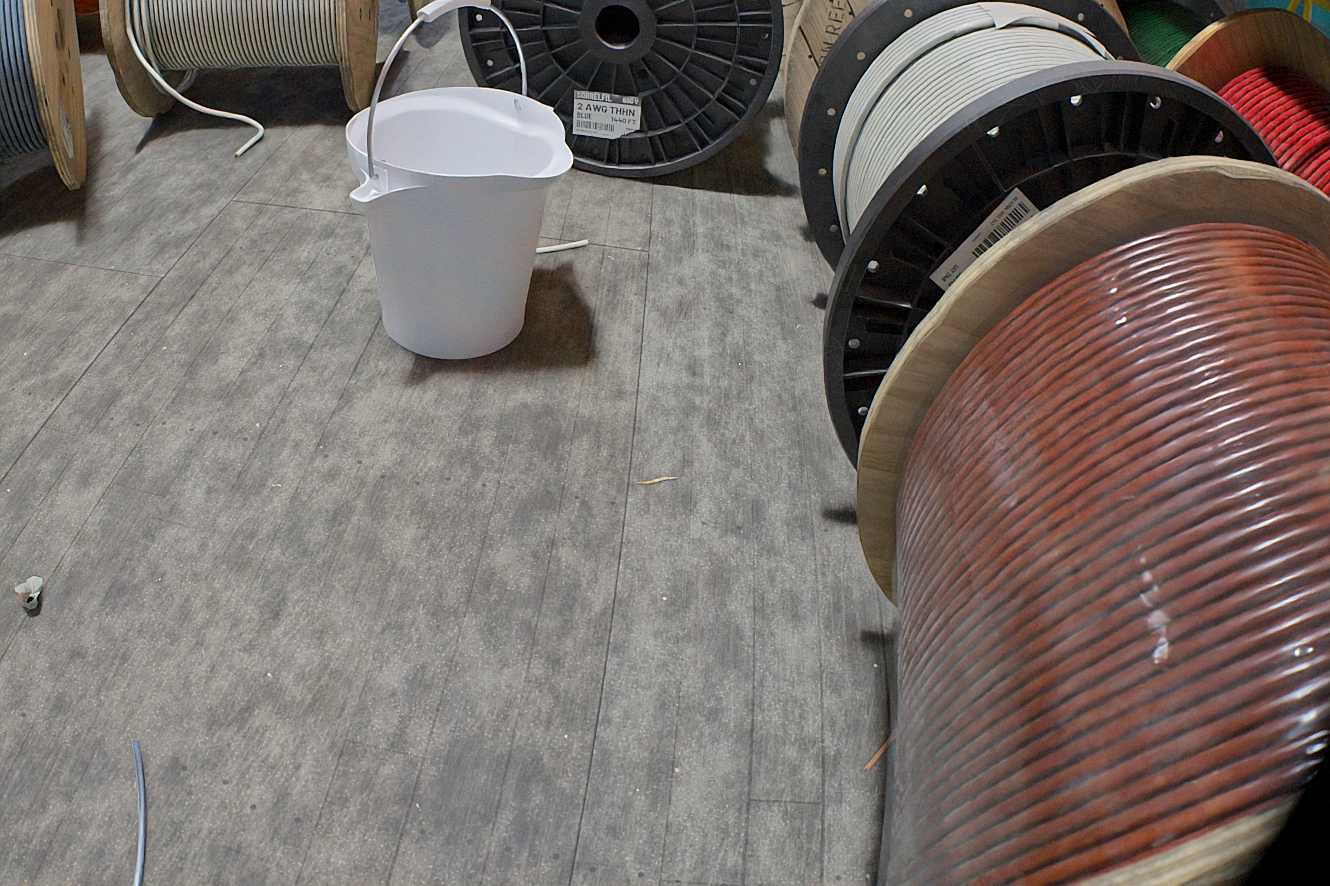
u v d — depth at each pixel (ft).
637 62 4.700
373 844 1.975
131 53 5.045
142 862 1.842
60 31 4.617
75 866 1.806
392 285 3.536
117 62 4.834
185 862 1.874
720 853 1.932
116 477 3.037
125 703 2.271
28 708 2.203
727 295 4.096
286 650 2.485
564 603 2.663
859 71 3.260
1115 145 1.900
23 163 5.246
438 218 3.188
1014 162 2.072
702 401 3.467
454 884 1.885
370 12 5.762
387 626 2.578
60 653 2.387
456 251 3.288
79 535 2.794
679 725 2.284
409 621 2.597
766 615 2.599
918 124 2.624
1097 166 1.958
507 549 2.845
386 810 2.063
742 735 2.241
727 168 5.248
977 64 2.545
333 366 3.609
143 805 1.986
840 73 3.293
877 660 2.418
